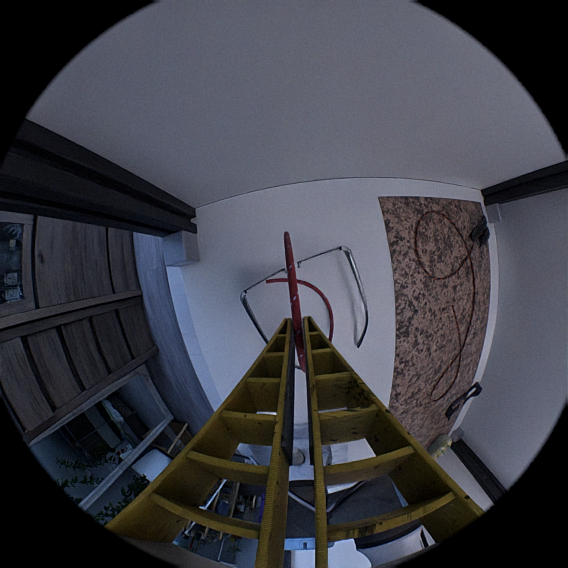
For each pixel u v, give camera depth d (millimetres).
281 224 205
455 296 204
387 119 82
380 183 195
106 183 68
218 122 78
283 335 74
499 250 185
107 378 545
